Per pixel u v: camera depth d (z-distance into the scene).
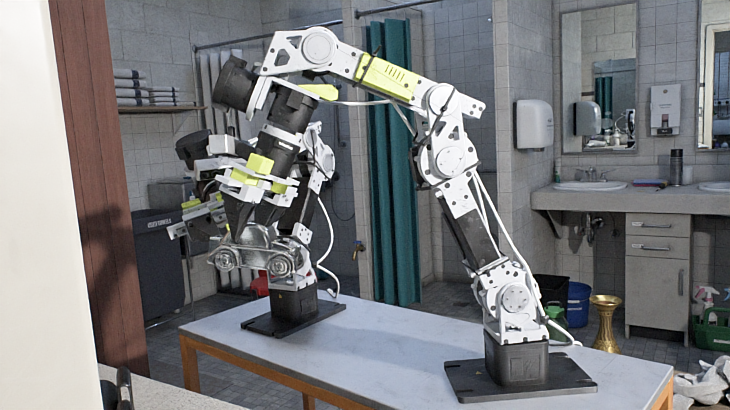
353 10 3.299
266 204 0.802
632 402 0.781
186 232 0.870
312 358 0.997
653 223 2.955
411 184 3.363
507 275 0.806
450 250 4.230
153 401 0.901
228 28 4.570
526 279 0.818
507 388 0.822
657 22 3.280
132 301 2.187
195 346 1.170
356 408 0.864
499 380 0.831
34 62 0.057
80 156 1.994
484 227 0.793
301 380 0.944
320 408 2.557
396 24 3.192
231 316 1.254
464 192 0.787
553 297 2.952
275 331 1.119
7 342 0.056
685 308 2.935
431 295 3.952
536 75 3.302
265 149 0.736
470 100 0.771
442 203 0.824
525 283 0.819
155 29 3.972
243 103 0.738
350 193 4.646
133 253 2.186
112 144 2.099
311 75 0.769
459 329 1.093
